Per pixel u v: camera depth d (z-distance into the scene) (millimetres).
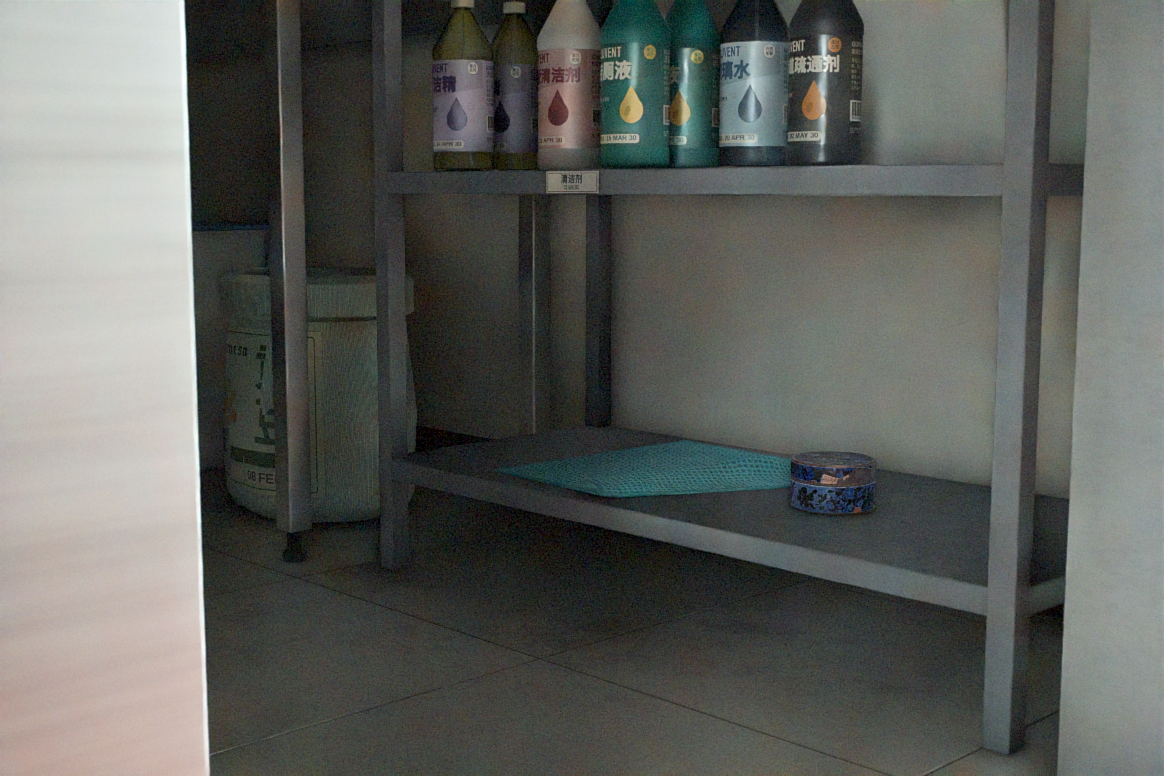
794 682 1627
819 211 2067
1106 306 1248
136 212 471
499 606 1925
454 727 1490
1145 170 1214
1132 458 1244
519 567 2125
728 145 1751
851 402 2057
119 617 480
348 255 2885
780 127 1742
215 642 1770
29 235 448
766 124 1733
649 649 1744
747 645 1760
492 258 2578
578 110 1818
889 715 1524
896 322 1993
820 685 1617
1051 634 1804
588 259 2350
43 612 462
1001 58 1847
